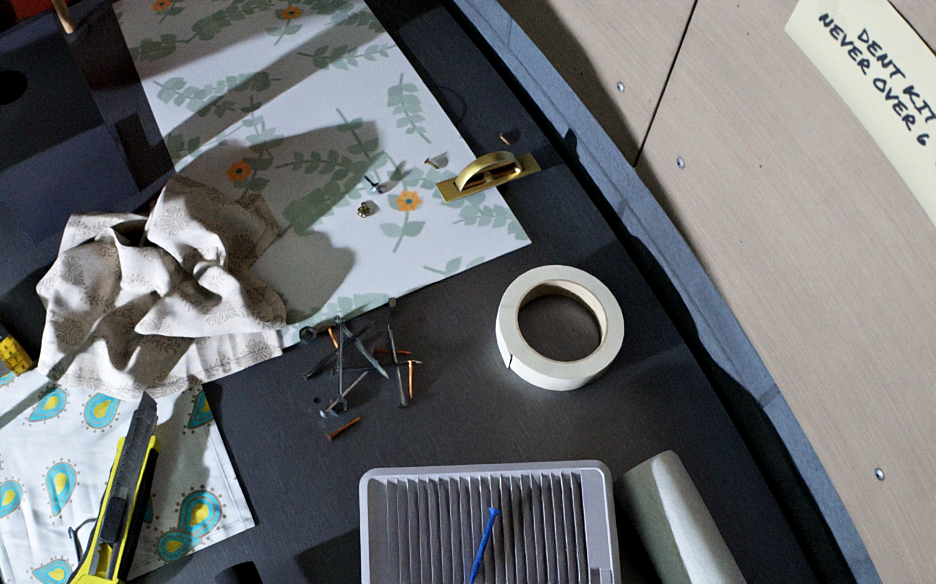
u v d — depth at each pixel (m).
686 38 0.436
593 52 0.548
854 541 0.565
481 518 0.572
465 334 0.673
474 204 0.709
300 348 0.669
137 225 0.671
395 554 0.558
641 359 0.668
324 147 0.729
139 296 0.680
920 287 0.352
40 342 0.672
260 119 0.740
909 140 0.308
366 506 0.563
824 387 0.477
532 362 0.639
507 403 0.655
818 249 0.422
